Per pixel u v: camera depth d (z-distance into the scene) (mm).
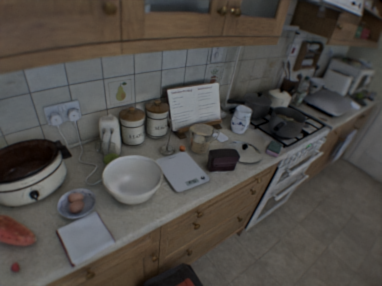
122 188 877
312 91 1881
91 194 810
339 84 1980
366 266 1649
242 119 1219
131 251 846
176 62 1127
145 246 889
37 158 887
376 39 1990
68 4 479
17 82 758
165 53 1059
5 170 815
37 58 509
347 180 2477
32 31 465
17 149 821
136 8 573
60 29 499
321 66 2135
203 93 1226
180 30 692
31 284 581
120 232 742
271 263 1642
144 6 585
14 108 804
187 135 1225
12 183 681
